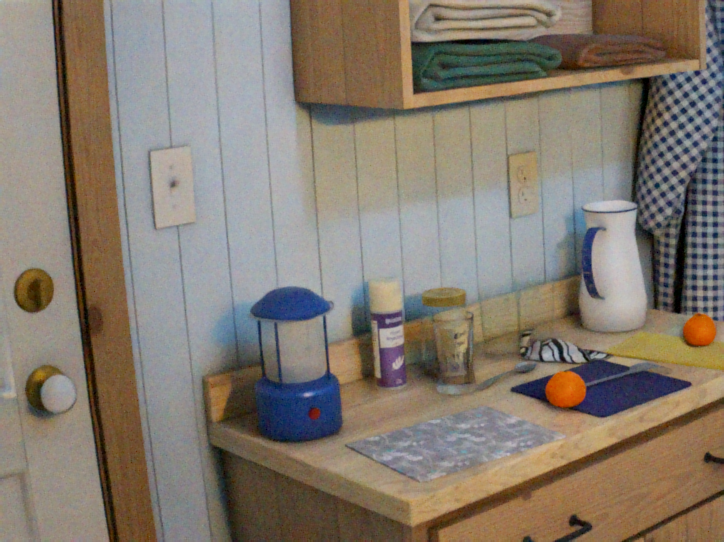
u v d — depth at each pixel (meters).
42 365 1.777
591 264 2.360
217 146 1.976
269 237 2.060
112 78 1.832
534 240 2.506
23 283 1.743
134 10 1.849
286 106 2.066
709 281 2.694
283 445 1.884
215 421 1.981
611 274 2.424
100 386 1.835
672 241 2.706
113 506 1.861
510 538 1.832
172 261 1.931
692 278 2.690
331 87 2.008
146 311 1.902
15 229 1.734
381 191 2.224
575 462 1.952
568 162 2.560
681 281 2.790
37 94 1.745
